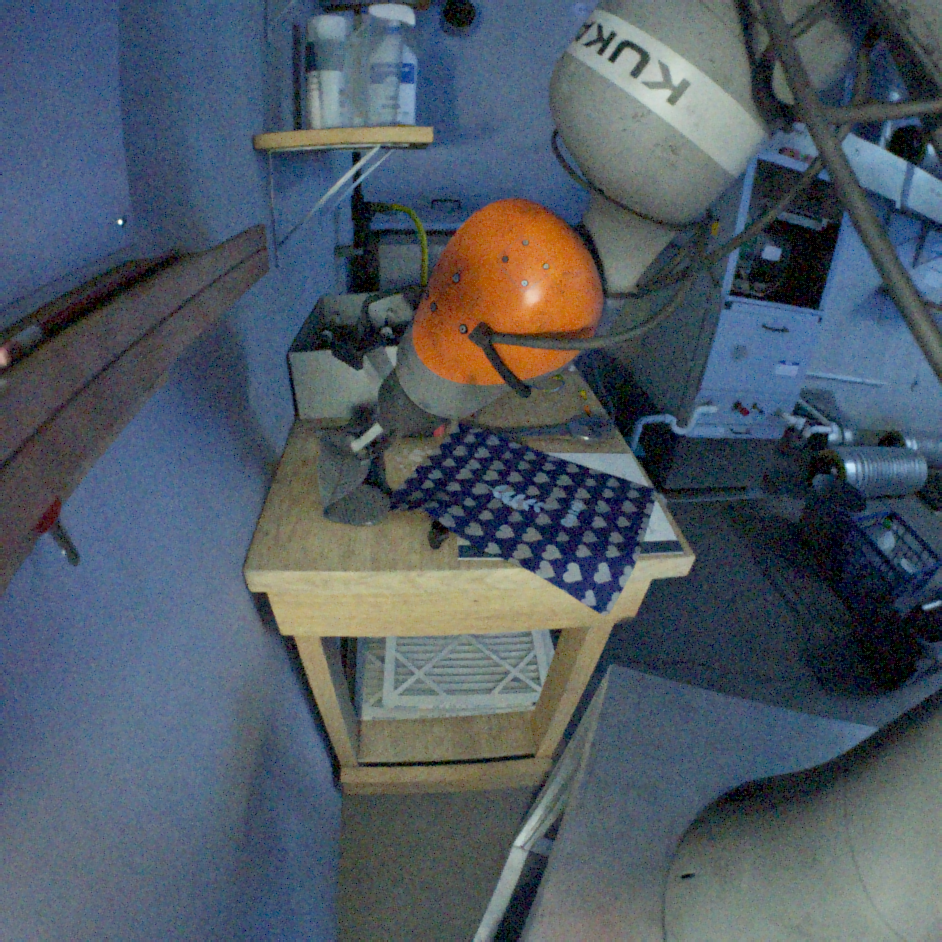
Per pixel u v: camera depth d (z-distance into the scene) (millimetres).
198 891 288
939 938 87
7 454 83
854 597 1534
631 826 330
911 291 86
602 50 201
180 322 172
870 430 2744
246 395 547
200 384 415
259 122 502
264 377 618
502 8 1423
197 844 312
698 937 221
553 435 757
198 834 318
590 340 292
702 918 229
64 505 222
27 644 179
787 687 1255
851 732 373
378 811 998
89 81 177
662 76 190
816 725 388
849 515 1579
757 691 1256
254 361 573
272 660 610
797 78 94
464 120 1693
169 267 239
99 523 256
